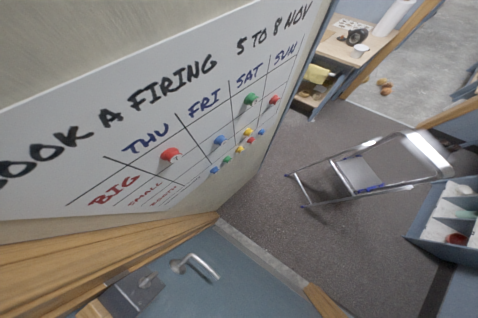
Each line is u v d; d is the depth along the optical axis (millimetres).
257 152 806
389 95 2178
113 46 111
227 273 670
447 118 1650
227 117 298
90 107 125
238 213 1476
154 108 169
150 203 335
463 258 1109
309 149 1788
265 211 1486
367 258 1324
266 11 180
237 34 175
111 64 115
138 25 113
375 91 2211
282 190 1576
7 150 109
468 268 1167
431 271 1287
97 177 182
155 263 444
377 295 1216
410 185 756
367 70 1700
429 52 2632
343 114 2021
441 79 2333
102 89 122
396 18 1159
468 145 1712
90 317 228
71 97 112
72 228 223
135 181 240
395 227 1432
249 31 184
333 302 1023
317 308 993
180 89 174
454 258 1183
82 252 226
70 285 192
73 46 98
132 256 302
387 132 1900
